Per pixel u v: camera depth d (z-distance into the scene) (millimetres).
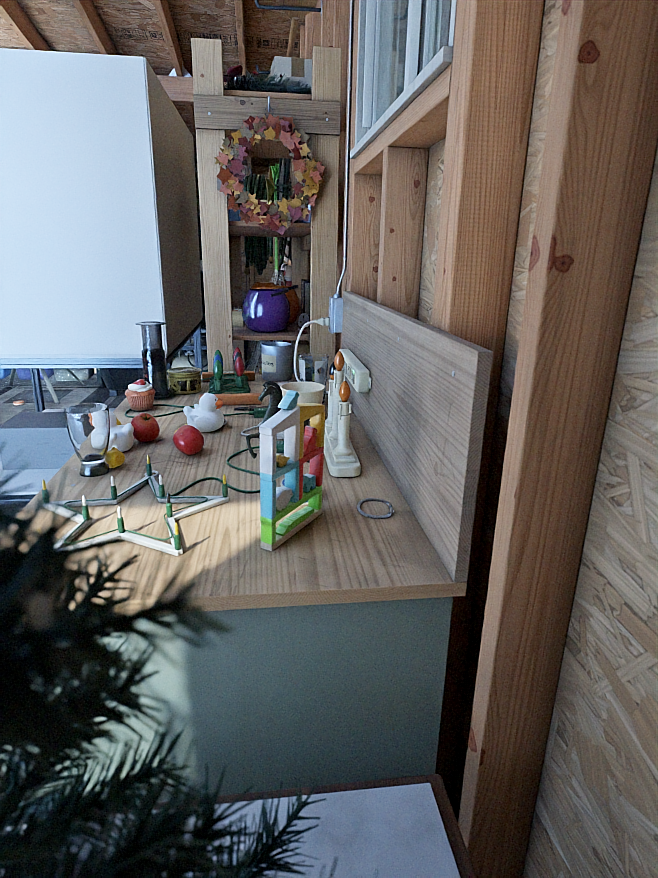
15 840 235
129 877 154
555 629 635
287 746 781
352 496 949
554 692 665
